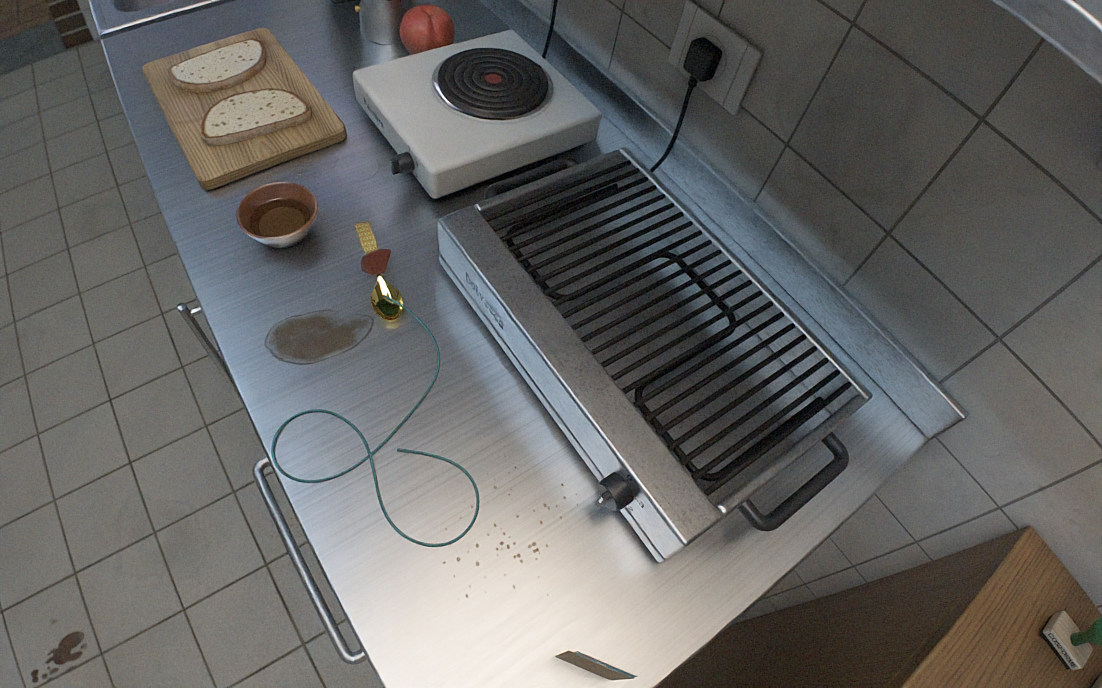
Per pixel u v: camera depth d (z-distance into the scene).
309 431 0.555
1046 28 0.195
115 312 1.585
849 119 0.566
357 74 0.757
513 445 0.573
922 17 0.462
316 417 0.563
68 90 2.065
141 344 1.544
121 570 1.238
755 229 0.722
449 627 0.479
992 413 0.565
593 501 0.553
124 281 1.643
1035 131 0.427
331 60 0.866
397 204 0.723
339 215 0.702
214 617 1.220
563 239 0.613
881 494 0.745
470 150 0.701
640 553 0.532
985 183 0.481
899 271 0.593
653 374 0.538
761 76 0.629
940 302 0.568
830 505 0.579
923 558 0.725
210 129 0.711
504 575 0.507
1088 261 0.432
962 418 0.586
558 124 0.748
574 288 0.648
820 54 0.559
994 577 0.534
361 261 0.635
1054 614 0.508
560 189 0.653
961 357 0.572
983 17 0.421
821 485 0.517
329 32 0.906
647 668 0.480
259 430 0.548
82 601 1.188
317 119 0.761
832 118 0.581
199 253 0.648
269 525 1.343
